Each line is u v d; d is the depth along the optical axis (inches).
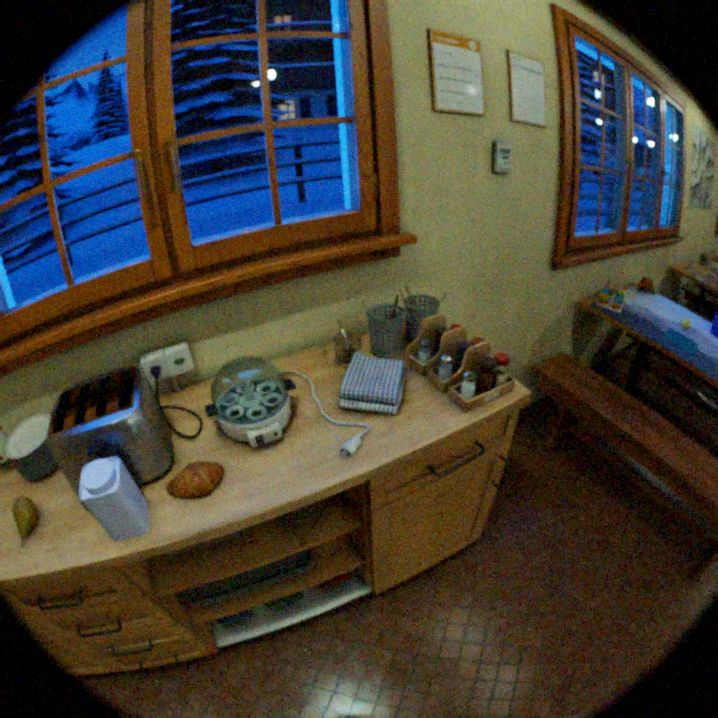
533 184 53.79
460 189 48.21
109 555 23.45
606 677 32.35
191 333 40.91
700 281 87.40
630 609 41.44
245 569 34.87
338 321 45.23
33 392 33.10
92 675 33.83
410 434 35.12
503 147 46.34
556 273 67.09
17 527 22.30
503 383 38.71
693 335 58.47
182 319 39.62
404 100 38.27
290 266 39.44
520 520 62.74
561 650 39.37
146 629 31.22
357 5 27.97
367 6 28.75
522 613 46.88
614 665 33.66
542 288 66.90
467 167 46.92
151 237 32.57
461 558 57.79
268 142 34.08
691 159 83.03
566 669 36.18
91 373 36.51
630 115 55.73
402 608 50.91
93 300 32.16
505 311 64.48
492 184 50.18
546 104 46.93
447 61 36.82
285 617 46.16
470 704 35.01
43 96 19.27
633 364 75.34
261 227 38.61
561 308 73.34
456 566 56.57
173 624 32.71
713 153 95.43
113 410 27.78
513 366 73.67
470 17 34.29
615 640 37.54
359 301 49.62
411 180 44.36
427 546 49.03
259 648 44.94
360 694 38.41
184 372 42.61
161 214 32.76
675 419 77.67
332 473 31.67
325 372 44.36
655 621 37.35
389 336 47.84
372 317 46.67
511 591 50.80
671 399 84.52
